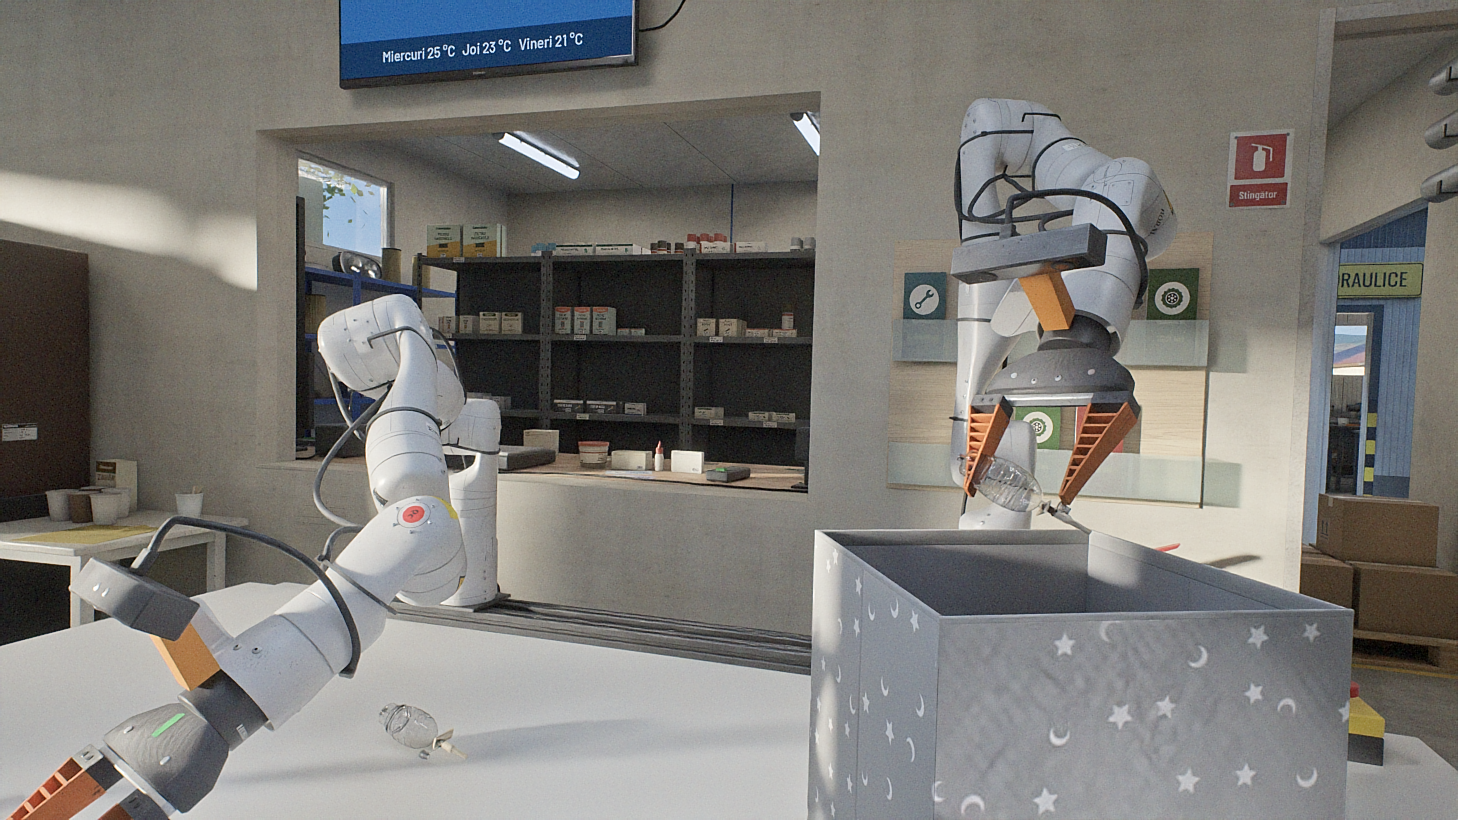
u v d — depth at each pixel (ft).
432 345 3.071
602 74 7.334
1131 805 1.585
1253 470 5.969
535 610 4.364
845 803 2.032
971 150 3.477
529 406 17.518
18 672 3.587
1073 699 1.553
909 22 6.559
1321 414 20.175
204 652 1.949
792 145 21.828
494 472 4.387
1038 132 3.412
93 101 9.044
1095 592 2.469
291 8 8.268
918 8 6.536
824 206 6.799
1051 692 1.544
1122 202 2.516
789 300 15.815
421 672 3.653
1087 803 1.568
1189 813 1.609
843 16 6.707
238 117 8.503
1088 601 2.502
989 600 2.454
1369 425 29.832
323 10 8.161
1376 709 11.031
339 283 20.977
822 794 2.235
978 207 3.455
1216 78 5.962
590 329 15.745
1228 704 1.614
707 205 26.564
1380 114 17.126
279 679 2.010
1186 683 1.595
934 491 6.615
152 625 1.721
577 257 15.597
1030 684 1.536
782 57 6.862
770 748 2.983
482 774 2.741
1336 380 44.911
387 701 3.327
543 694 3.432
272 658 2.016
